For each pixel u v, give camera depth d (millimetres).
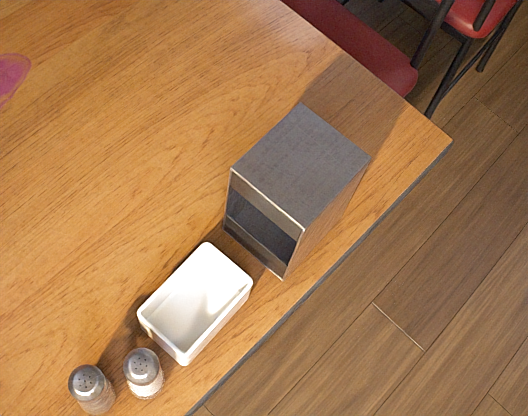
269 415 1378
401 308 1530
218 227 758
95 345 677
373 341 1484
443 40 1955
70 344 674
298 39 908
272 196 615
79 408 644
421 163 835
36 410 637
